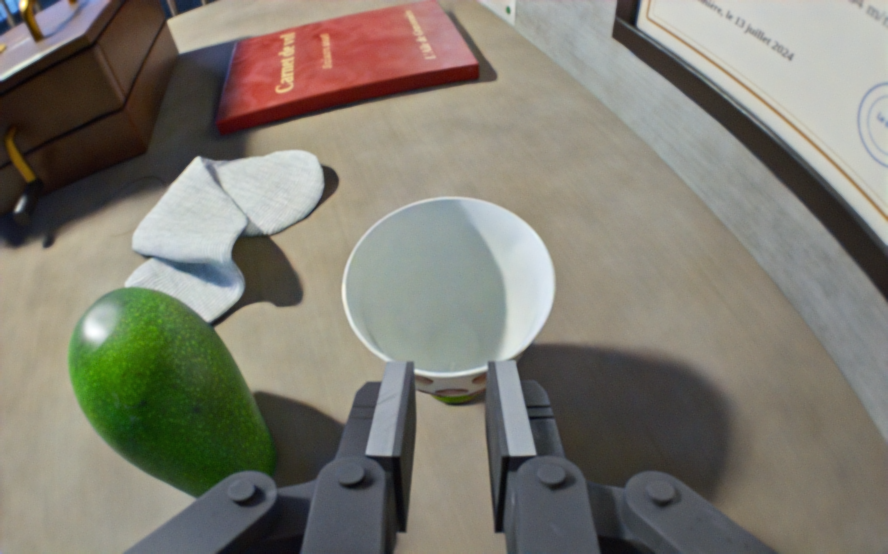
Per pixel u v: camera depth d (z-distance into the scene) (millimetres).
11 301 245
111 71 275
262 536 66
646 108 280
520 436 85
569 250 237
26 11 235
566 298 220
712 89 206
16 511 161
